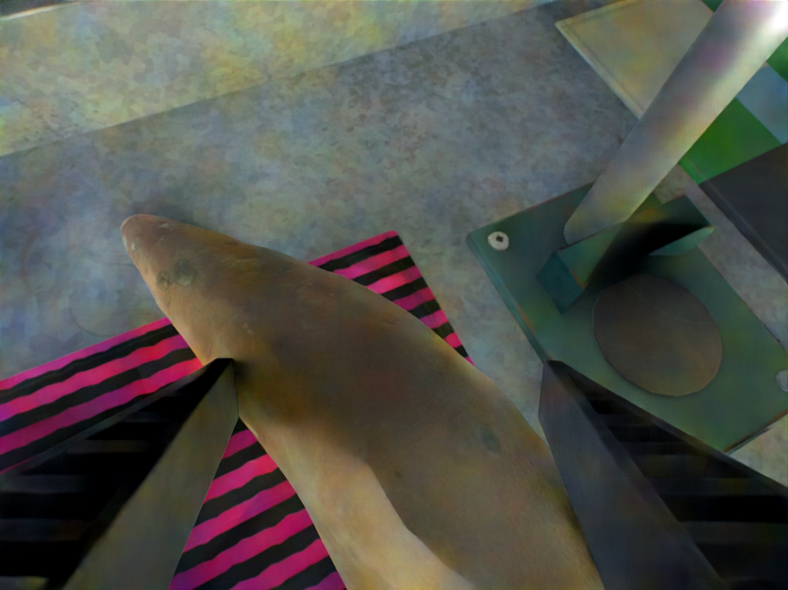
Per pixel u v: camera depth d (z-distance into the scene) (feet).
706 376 1.065
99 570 0.225
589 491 0.322
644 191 0.974
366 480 0.355
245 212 1.174
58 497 0.262
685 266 1.185
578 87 1.445
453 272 1.163
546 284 1.088
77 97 1.135
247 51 1.234
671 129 0.842
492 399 0.398
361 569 0.370
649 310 1.116
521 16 1.544
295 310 0.425
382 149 1.287
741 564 0.237
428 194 1.245
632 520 0.265
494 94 1.402
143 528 0.265
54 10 0.976
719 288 1.169
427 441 0.359
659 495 0.264
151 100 1.224
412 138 1.311
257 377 0.411
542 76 1.449
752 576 0.239
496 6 1.488
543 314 1.098
